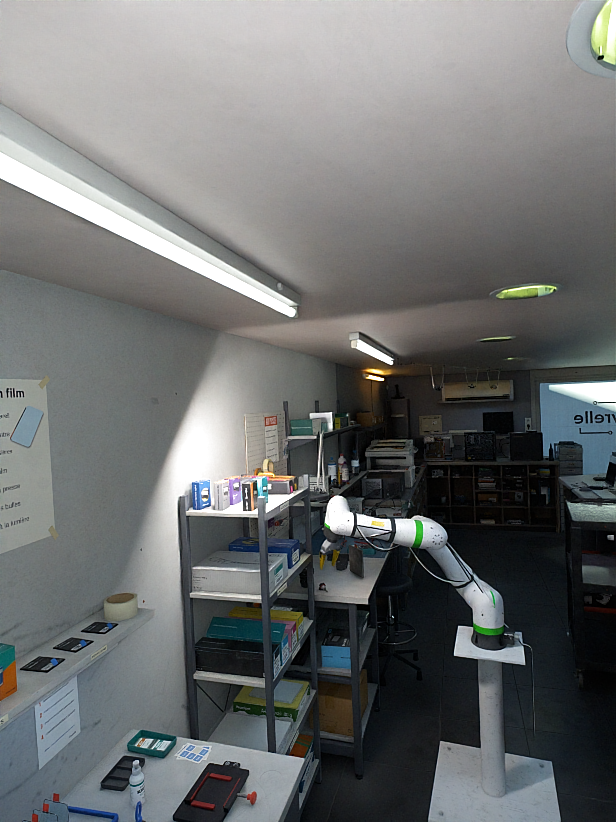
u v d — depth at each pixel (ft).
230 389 8.092
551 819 7.130
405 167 2.580
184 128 2.138
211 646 6.547
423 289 5.473
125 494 5.487
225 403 7.902
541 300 6.396
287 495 7.292
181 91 1.888
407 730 9.236
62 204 2.286
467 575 7.983
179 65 1.745
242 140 2.254
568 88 1.967
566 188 2.927
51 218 3.063
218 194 2.815
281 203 2.977
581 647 10.166
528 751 8.566
